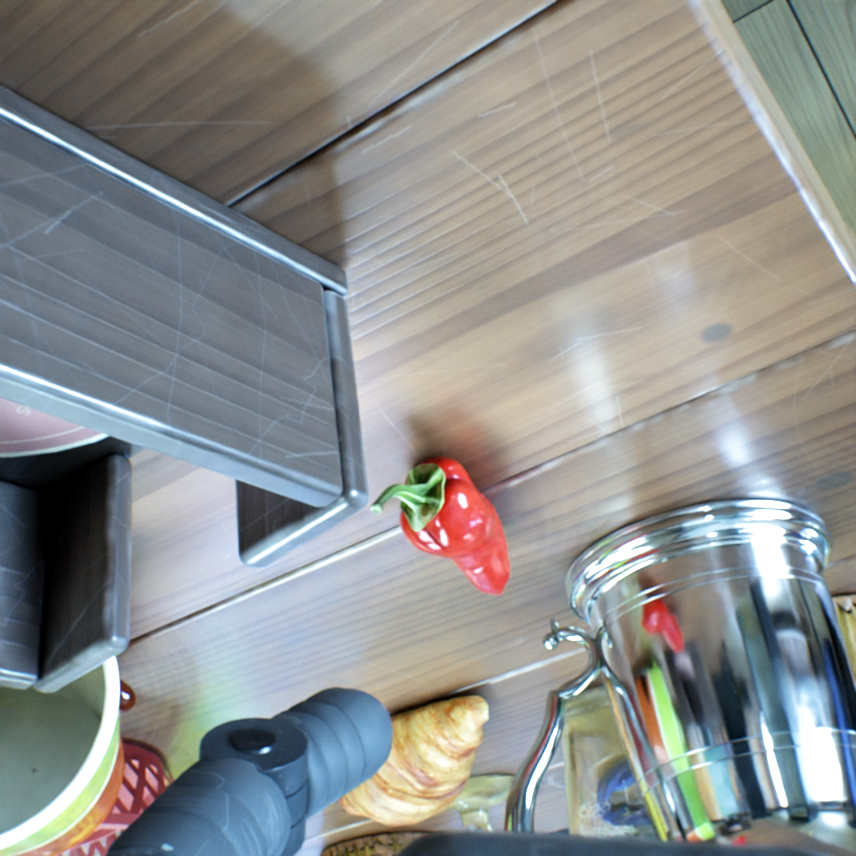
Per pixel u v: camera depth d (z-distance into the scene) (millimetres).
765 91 272
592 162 250
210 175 239
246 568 399
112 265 211
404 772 546
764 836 352
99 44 208
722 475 383
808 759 362
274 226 255
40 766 450
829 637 389
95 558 295
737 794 361
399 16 211
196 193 240
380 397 318
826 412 356
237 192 244
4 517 309
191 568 394
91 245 210
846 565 464
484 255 272
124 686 411
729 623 382
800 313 309
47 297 196
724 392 339
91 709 453
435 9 211
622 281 287
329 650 473
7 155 205
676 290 293
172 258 225
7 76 212
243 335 230
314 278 259
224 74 218
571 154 247
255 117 228
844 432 368
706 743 370
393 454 346
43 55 209
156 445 205
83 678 416
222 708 517
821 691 374
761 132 249
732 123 245
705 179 259
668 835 378
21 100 214
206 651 458
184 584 404
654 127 243
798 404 350
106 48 209
